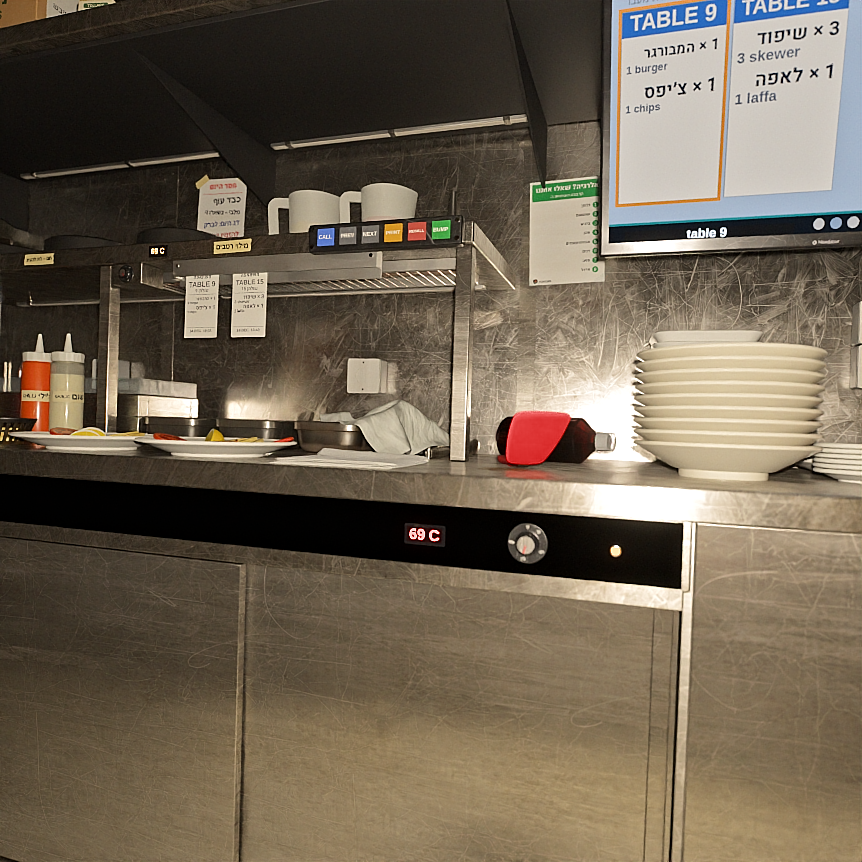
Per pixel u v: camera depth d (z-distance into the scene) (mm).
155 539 1020
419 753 912
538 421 912
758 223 962
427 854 908
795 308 1352
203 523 992
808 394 879
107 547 1049
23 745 1110
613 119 984
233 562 990
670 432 893
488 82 1327
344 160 1667
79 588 1072
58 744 1086
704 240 990
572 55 1220
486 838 883
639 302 1447
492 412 1549
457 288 1170
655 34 939
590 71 1273
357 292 1580
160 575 1022
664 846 813
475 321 1562
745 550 763
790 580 748
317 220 1547
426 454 1222
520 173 1528
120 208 1885
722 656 770
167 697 1018
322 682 958
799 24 884
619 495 787
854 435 1320
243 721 999
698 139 957
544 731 859
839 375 1328
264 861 988
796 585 746
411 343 1612
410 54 1235
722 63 923
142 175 1861
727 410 849
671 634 823
